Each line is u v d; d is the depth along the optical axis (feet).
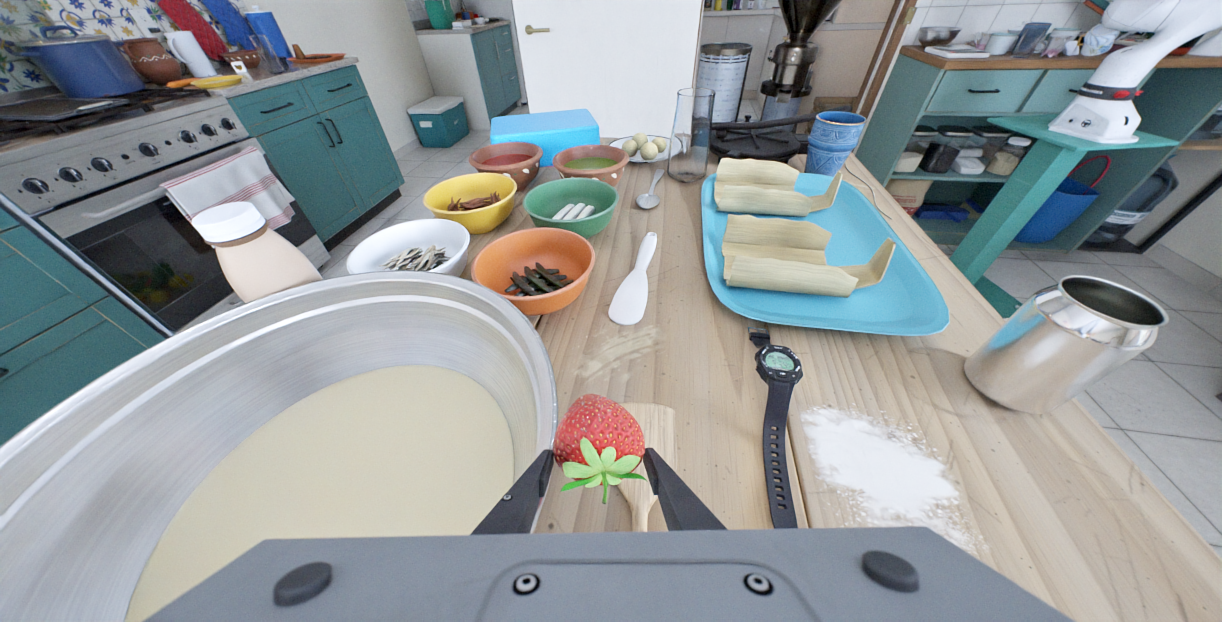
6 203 3.553
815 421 1.065
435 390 1.081
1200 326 5.069
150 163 4.406
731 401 1.127
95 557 0.725
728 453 1.005
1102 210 5.921
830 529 0.195
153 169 4.437
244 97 5.436
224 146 5.125
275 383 1.033
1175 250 5.949
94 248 3.993
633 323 1.386
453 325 1.092
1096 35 4.351
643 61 6.488
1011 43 4.937
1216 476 3.619
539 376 0.774
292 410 1.047
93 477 0.767
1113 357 0.860
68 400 0.761
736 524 0.875
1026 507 0.880
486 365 1.060
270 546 0.186
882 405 1.098
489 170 2.078
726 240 1.692
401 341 1.135
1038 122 4.426
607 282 1.591
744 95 14.903
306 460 0.933
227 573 0.167
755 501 0.912
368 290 1.068
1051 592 0.761
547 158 2.556
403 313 1.108
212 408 0.942
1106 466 0.944
